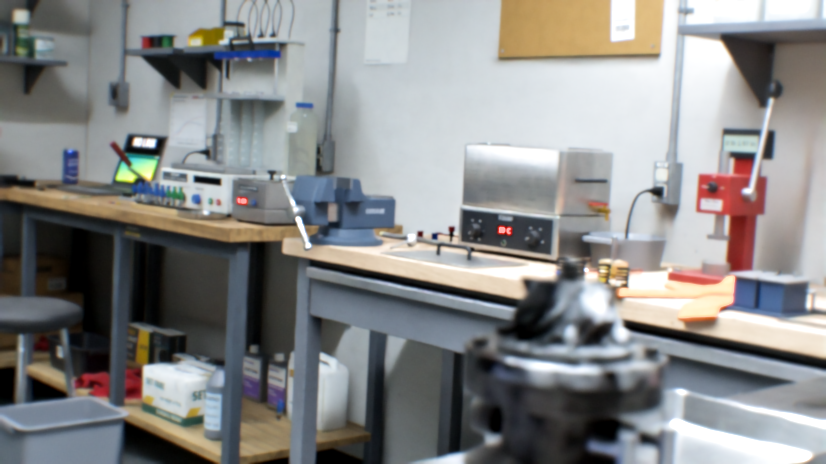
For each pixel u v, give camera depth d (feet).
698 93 8.885
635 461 1.807
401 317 8.471
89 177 16.880
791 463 2.652
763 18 7.854
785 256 8.345
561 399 1.811
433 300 8.077
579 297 1.949
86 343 14.305
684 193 8.998
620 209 9.477
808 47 8.181
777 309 6.297
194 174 11.676
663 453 1.878
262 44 12.042
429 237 10.247
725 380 6.386
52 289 15.606
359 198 9.064
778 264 8.389
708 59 8.812
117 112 16.179
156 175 13.882
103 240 16.572
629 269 7.219
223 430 10.517
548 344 1.899
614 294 1.931
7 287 15.311
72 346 13.387
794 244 8.289
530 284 2.019
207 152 13.985
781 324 6.051
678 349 6.519
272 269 13.327
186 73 14.184
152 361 14.229
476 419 2.033
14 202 14.091
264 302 13.463
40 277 15.438
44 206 13.067
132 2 15.791
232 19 13.885
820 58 8.113
